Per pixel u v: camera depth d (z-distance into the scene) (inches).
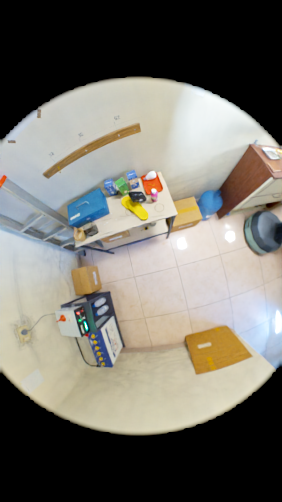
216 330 45.50
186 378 28.81
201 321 49.66
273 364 33.37
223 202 43.48
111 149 19.96
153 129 16.84
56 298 42.72
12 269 27.51
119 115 12.97
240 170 26.97
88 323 38.72
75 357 39.36
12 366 15.72
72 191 28.92
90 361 46.18
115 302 59.86
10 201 21.53
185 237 54.89
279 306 39.21
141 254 58.96
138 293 57.63
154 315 54.94
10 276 26.30
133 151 21.73
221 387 19.96
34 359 23.34
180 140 19.97
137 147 20.83
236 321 45.37
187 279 53.10
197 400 18.91
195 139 19.63
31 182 20.07
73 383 31.08
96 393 27.53
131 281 58.92
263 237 37.26
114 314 55.45
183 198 48.52
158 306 54.94
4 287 23.44
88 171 24.12
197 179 35.89
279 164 15.57
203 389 22.01
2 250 25.01
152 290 56.27
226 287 48.49
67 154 17.72
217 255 50.79
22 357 20.10
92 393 27.43
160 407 19.90
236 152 22.59
